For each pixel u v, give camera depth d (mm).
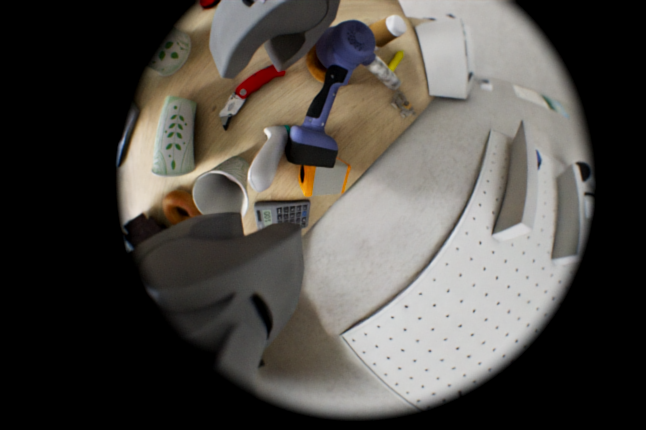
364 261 258
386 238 271
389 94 302
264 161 101
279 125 187
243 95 114
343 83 147
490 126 272
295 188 267
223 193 127
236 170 114
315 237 360
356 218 340
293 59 93
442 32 174
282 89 157
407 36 214
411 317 125
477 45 305
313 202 318
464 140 307
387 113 333
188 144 68
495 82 369
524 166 94
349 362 89
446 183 273
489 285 89
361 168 373
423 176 318
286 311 50
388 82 210
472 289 105
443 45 218
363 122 299
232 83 97
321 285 255
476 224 167
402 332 110
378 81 260
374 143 358
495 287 79
